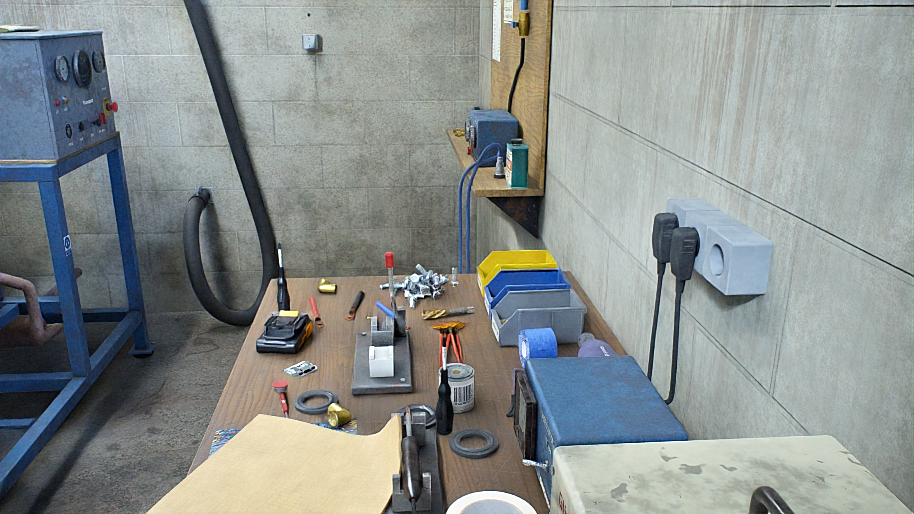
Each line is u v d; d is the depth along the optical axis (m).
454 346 1.380
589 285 1.667
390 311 1.543
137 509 2.361
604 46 1.510
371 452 1.054
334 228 3.806
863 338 0.700
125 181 3.158
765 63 0.868
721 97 0.984
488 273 1.730
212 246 3.783
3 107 2.460
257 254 3.816
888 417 0.668
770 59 0.857
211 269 3.821
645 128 1.278
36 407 2.958
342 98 3.603
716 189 1.005
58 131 2.527
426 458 1.040
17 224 3.667
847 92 0.715
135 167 3.626
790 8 0.813
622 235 1.419
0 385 2.703
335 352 1.383
